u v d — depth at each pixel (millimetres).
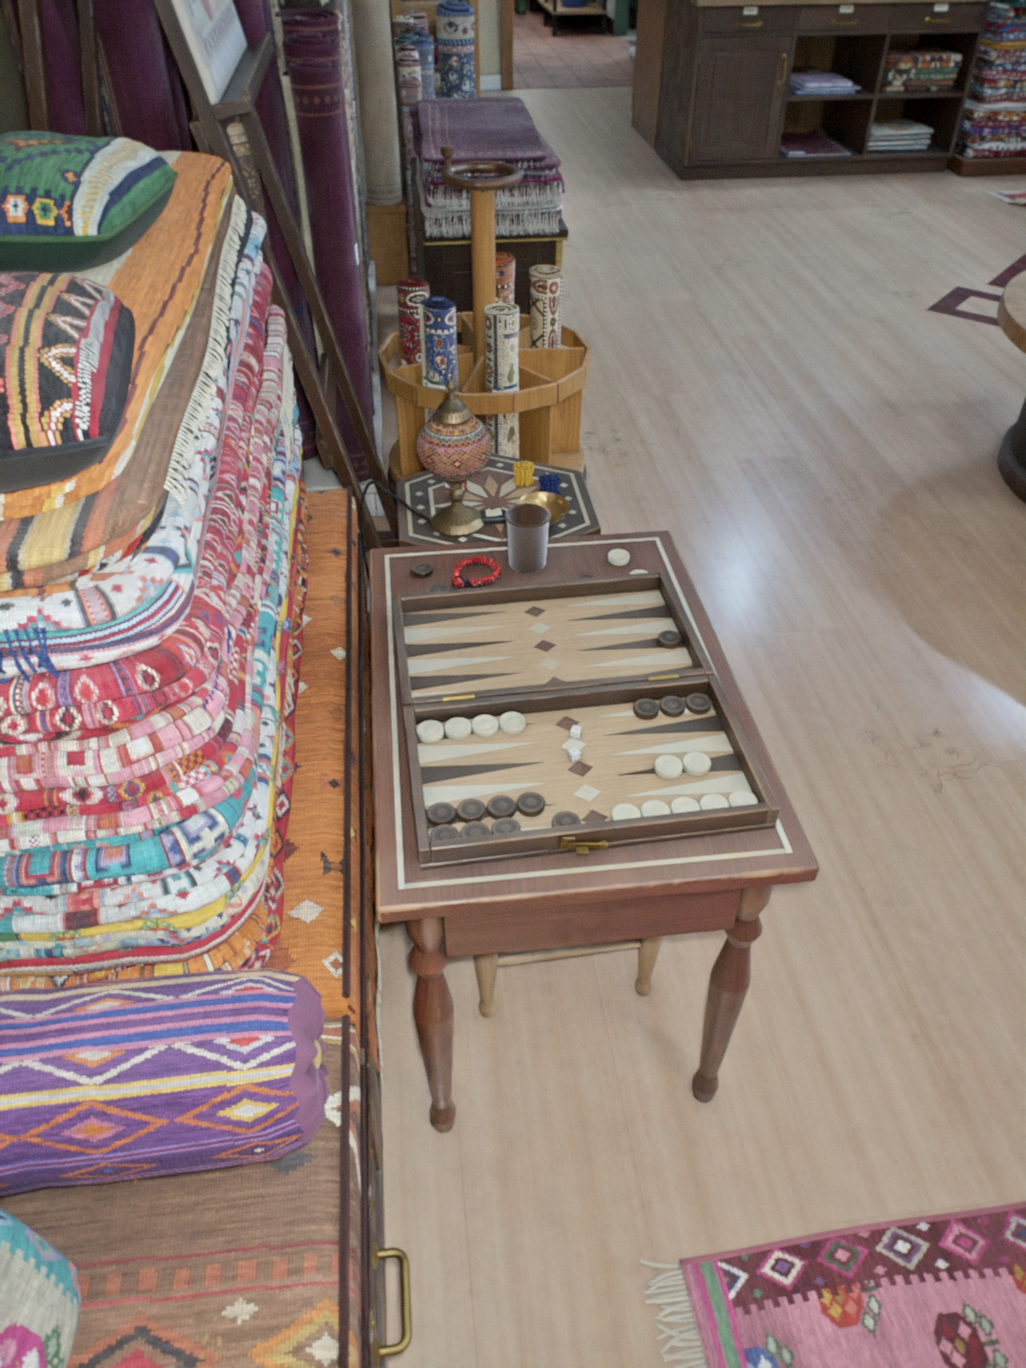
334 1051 1056
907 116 5758
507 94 7037
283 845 1252
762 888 1156
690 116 5105
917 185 5256
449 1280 1302
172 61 2241
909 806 1931
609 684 1288
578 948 1524
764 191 5172
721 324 3796
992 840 1866
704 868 1101
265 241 1745
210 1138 879
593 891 1082
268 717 1181
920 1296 1282
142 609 814
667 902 1159
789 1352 1235
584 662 1357
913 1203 1375
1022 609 2416
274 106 2271
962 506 2781
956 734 2084
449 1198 1380
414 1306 1280
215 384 1077
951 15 4957
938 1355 1233
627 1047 1550
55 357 689
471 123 3157
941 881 1794
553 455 2722
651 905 1159
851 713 2133
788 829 1143
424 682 1325
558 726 1260
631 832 1109
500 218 2889
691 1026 1577
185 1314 866
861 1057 1538
